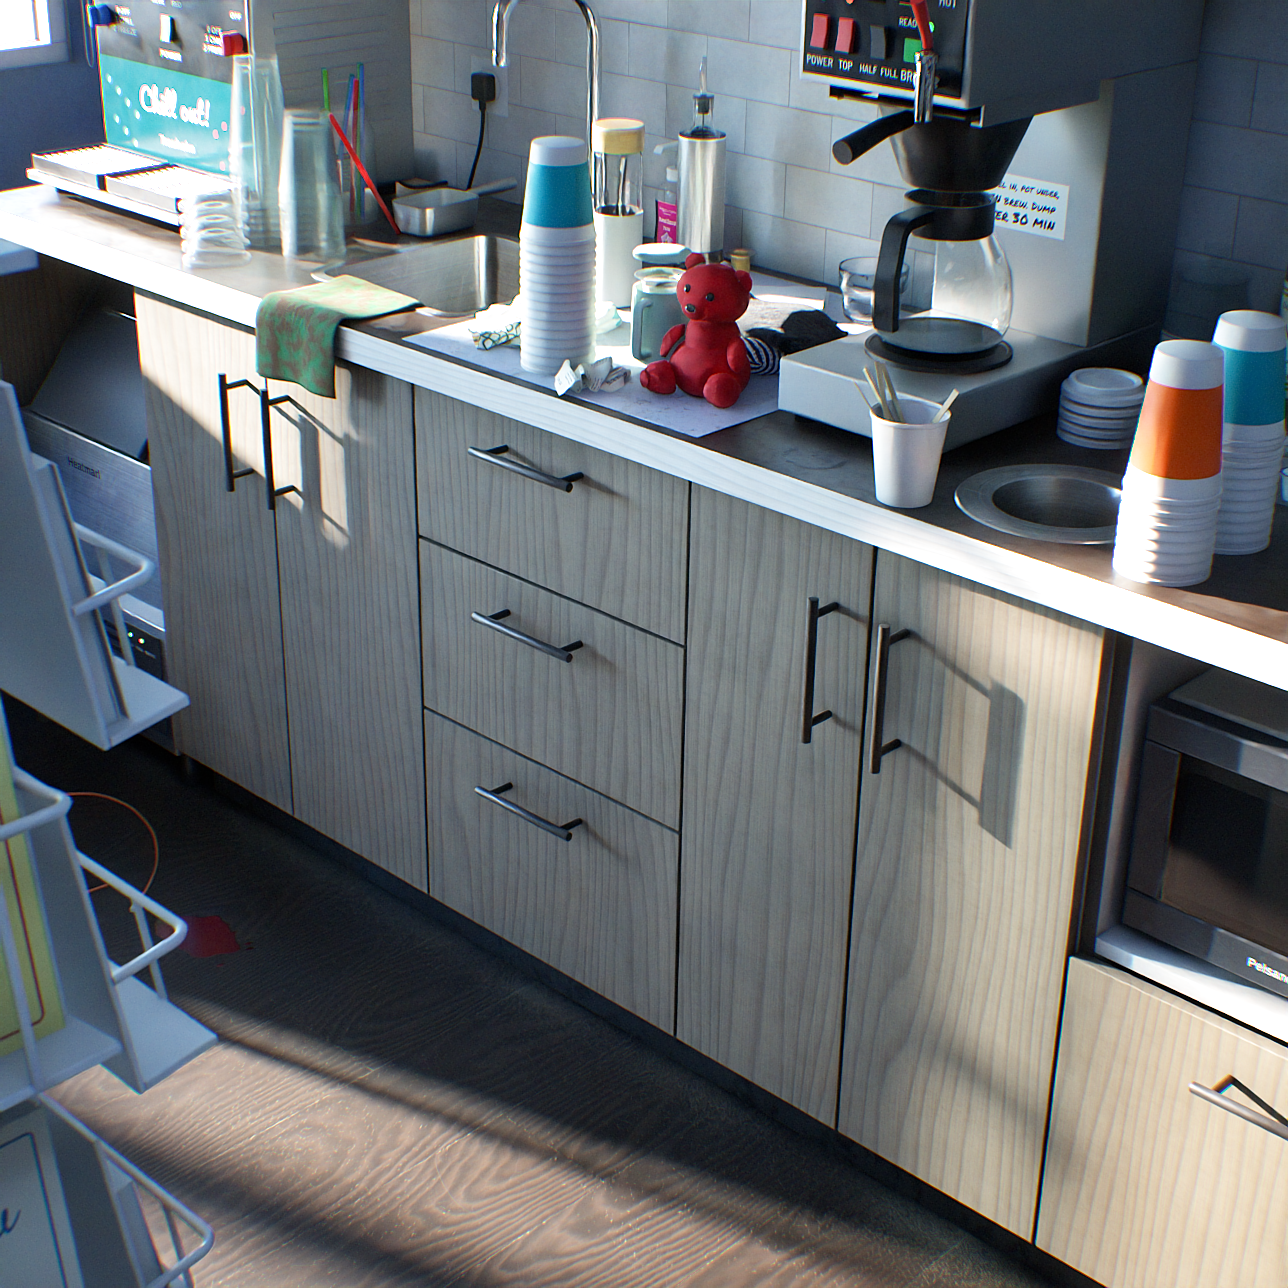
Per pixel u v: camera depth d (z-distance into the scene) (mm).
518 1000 2893
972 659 2125
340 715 2960
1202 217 2449
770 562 2283
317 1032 2818
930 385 2238
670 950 2602
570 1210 2505
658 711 2484
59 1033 705
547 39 3104
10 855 683
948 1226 2491
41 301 3355
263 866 3198
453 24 3235
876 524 2129
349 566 2837
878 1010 2374
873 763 2204
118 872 3175
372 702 2895
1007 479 2193
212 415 2960
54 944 797
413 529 2713
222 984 2915
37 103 3816
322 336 2662
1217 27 2366
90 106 3896
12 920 687
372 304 2728
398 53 3201
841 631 2240
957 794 2194
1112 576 1972
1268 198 2385
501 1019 2852
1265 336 1949
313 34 3078
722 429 2326
